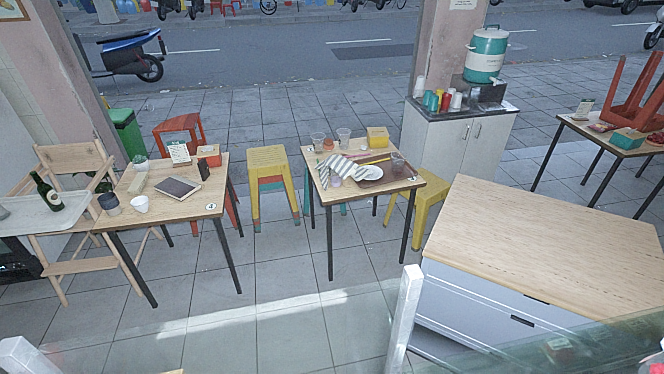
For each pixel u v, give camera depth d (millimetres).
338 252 2353
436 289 1346
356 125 3963
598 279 1138
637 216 2516
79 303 2038
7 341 279
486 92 2625
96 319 1950
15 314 1980
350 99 4614
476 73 2354
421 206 2160
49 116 2163
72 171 1944
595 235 1306
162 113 4284
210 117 4175
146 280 2172
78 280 2176
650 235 1304
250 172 2223
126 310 1996
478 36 2253
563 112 4211
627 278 1141
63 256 2344
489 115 2345
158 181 1842
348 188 1776
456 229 1339
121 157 2607
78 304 2032
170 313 1978
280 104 4489
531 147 3513
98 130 2318
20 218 1537
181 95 4779
